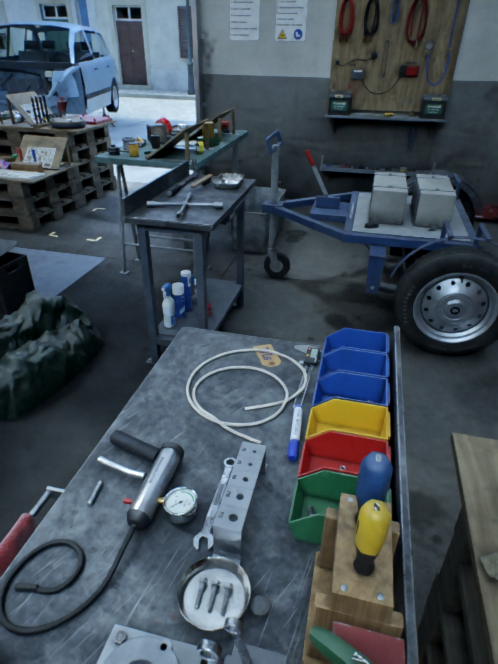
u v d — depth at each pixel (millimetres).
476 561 762
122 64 16615
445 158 4806
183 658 554
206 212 2224
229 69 4863
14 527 735
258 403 958
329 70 4660
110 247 4048
